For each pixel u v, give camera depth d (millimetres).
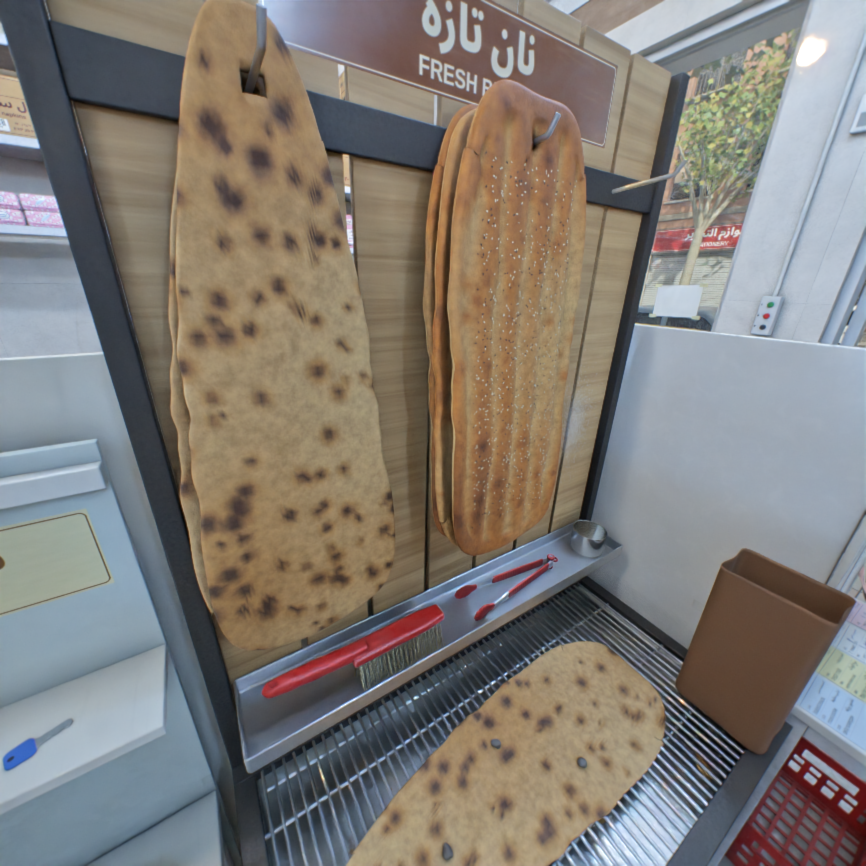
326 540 471
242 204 317
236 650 529
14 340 2108
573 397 757
